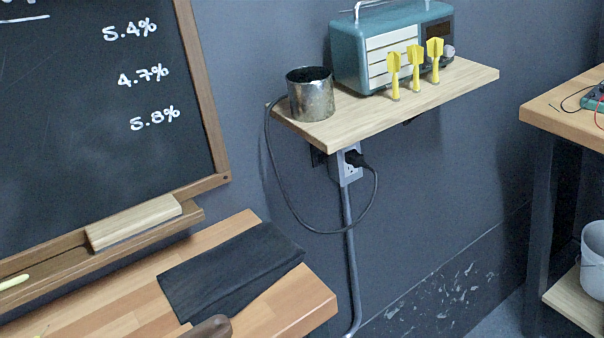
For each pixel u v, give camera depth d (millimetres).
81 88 691
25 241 705
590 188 1992
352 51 877
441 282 1515
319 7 923
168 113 784
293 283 774
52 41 652
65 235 732
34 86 654
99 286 778
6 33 621
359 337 1313
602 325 1484
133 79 734
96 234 726
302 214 1050
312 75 874
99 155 733
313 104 817
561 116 1256
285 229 1031
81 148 714
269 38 873
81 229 743
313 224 1080
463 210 1487
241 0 818
